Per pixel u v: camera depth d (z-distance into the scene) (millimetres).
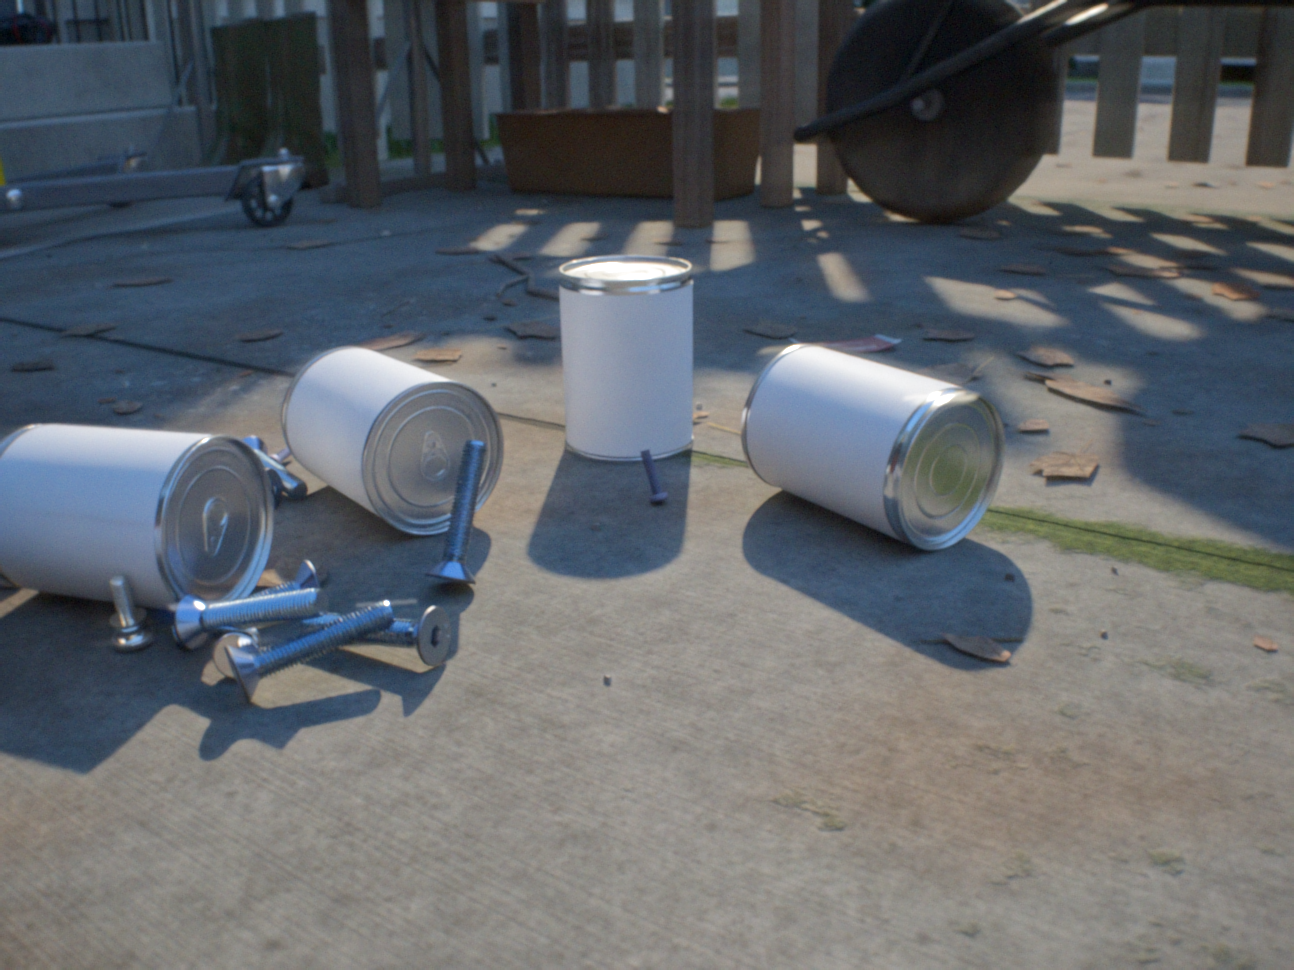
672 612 484
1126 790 353
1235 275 1196
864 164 1591
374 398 549
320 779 374
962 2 1435
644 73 2291
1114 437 685
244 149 2412
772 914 308
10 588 521
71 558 462
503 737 397
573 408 670
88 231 1829
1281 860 316
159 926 306
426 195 2122
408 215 1834
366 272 1322
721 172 1858
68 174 1949
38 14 3100
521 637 467
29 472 470
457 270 1311
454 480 574
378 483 546
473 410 570
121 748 392
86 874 327
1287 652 430
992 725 393
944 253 1344
